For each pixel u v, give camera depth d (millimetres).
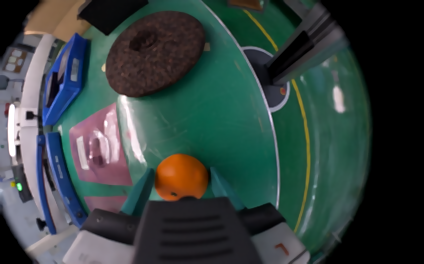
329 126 541
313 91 593
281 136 760
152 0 147
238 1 609
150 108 163
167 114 157
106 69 156
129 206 65
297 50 258
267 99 559
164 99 157
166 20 120
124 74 142
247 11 663
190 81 146
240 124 135
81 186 239
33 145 185
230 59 130
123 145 180
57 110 210
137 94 145
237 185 141
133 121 171
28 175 135
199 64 141
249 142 134
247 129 133
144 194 86
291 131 726
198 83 144
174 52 123
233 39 124
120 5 119
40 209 131
